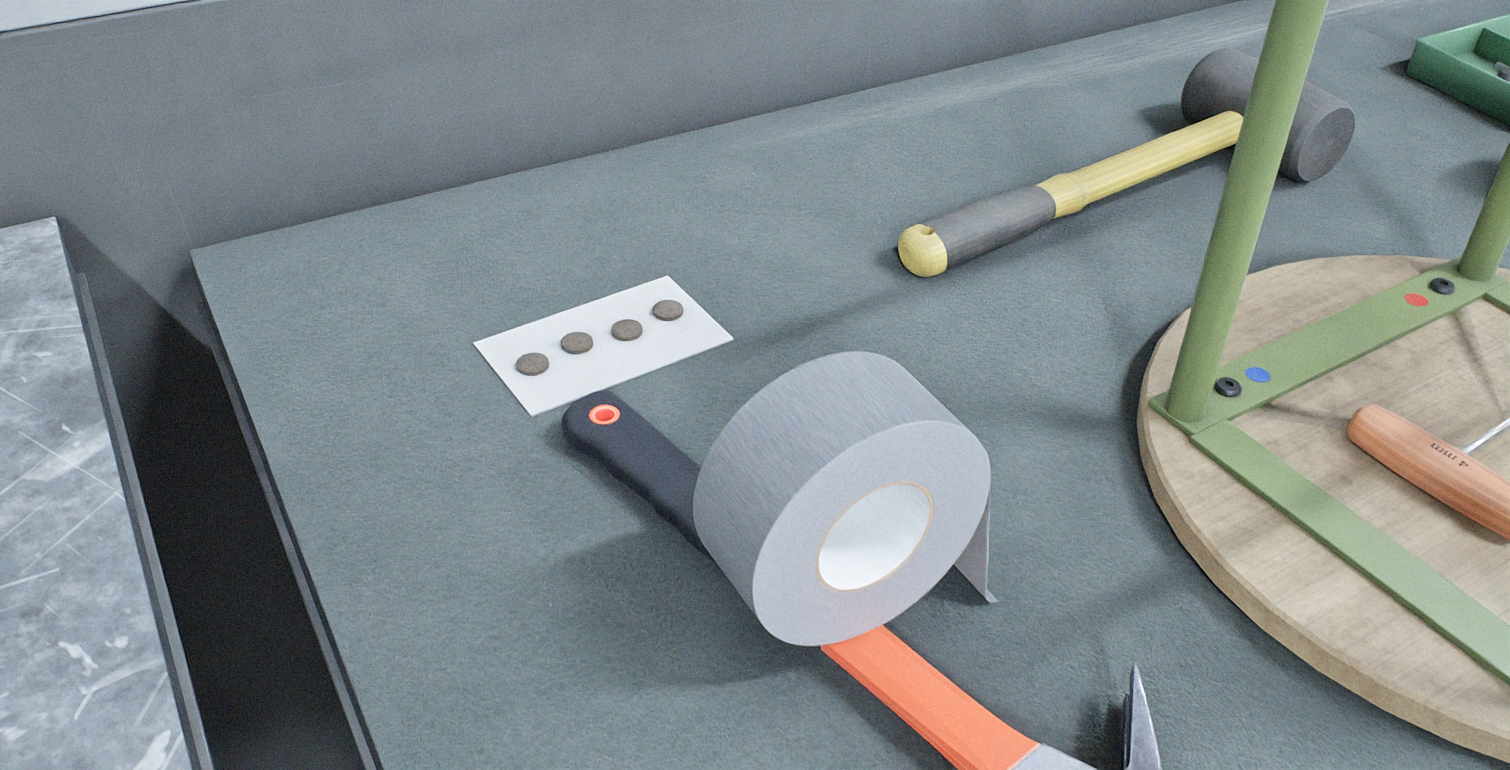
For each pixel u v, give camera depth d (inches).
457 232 31.38
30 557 20.92
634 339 28.16
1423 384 26.49
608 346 27.98
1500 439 25.23
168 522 34.90
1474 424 25.56
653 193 32.94
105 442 23.05
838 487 18.74
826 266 30.59
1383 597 22.03
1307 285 29.13
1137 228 32.15
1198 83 34.82
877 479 19.09
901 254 30.31
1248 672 21.64
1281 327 27.89
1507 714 20.22
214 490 35.04
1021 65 39.01
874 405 19.00
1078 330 28.86
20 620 19.93
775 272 30.35
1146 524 24.25
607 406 25.42
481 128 32.89
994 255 31.09
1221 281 23.23
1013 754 19.34
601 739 20.37
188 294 31.60
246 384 26.83
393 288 29.54
